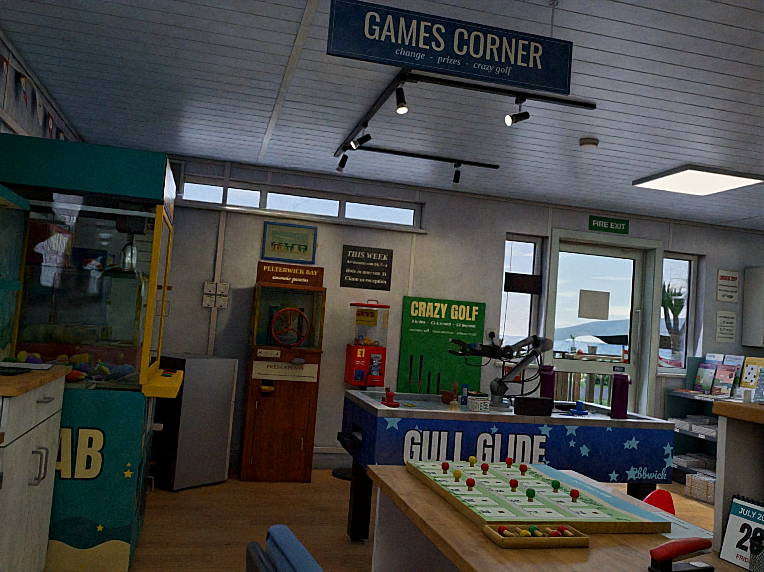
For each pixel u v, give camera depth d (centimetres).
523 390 585.7
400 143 440.5
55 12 280.6
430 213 572.0
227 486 463.7
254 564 84.0
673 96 320.9
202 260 525.7
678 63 283.2
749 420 140.4
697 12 239.1
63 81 368.4
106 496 290.9
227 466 474.6
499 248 585.8
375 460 301.4
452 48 229.0
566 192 549.0
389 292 560.6
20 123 347.3
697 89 309.9
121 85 367.5
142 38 300.8
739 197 519.1
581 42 270.4
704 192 496.2
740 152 402.3
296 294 538.4
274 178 541.7
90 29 295.3
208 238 527.5
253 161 525.0
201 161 527.4
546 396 387.8
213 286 523.9
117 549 291.1
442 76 318.2
